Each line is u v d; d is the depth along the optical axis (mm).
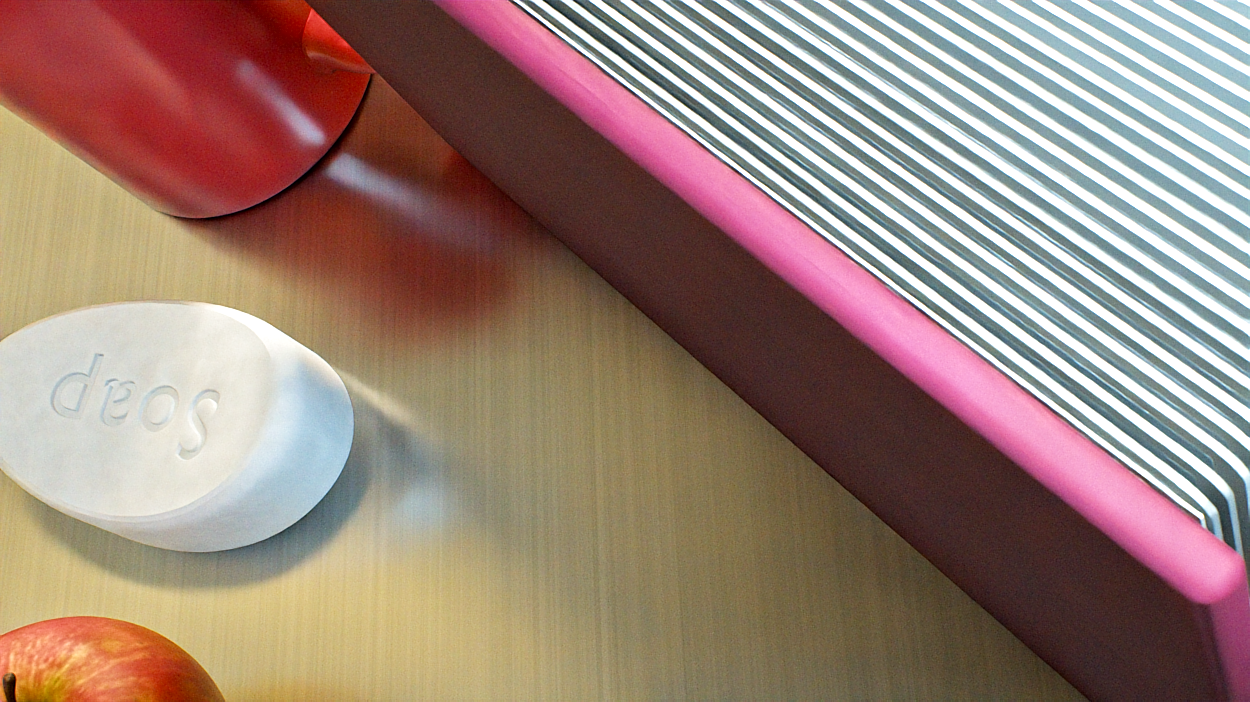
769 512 296
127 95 331
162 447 325
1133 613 113
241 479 307
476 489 323
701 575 297
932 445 121
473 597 313
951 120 110
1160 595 95
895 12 114
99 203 398
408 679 312
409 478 330
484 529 318
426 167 361
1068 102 107
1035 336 104
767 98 114
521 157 205
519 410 326
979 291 105
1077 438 94
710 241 120
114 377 338
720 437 306
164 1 318
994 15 110
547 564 310
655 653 294
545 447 320
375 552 326
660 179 113
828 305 104
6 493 372
